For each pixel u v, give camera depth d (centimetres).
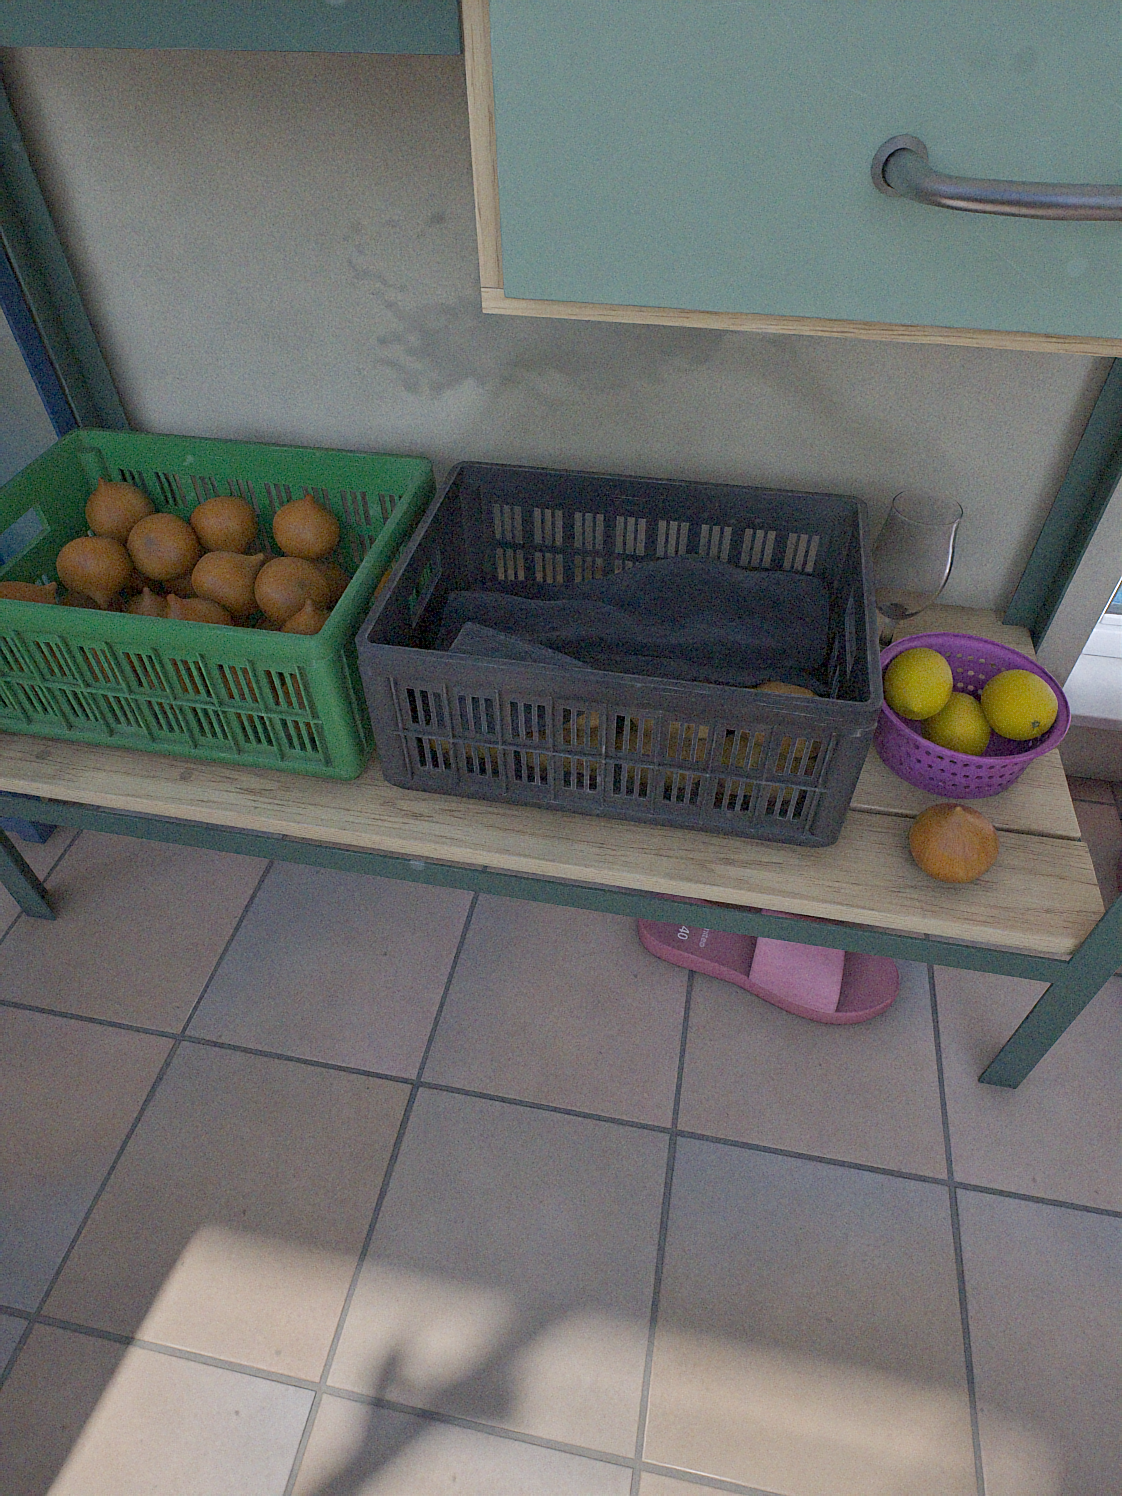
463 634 65.7
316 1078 86.8
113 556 85.5
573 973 94.7
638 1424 67.8
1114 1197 78.8
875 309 38.3
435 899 101.4
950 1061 87.7
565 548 92.8
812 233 36.8
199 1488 65.2
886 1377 69.7
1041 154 33.4
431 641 85.8
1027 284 36.6
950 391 83.5
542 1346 71.3
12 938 98.1
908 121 33.5
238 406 99.0
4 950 97.0
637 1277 74.7
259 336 92.7
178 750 81.8
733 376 86.4
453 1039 89.6
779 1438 67.1
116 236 88.1
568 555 93.3
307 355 93.2
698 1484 65.3
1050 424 83.9
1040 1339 71.4
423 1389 69.4
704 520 87.4
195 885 102.9
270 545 100.0
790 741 72.1
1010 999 92.3
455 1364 70.5
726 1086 86.1
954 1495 64.6
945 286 37.2
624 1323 72.4
